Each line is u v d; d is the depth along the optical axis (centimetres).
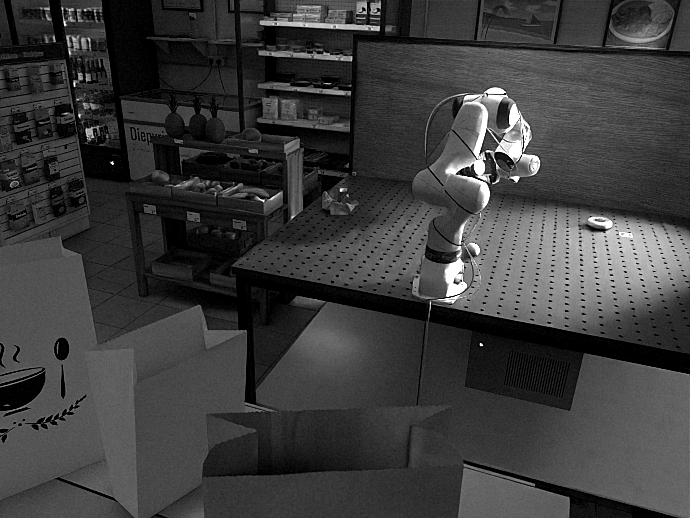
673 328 176.3
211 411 67.1
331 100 521.0
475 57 274.6
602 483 202.0
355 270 207.2
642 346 167.4
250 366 225.4
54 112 409.1
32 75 384.0
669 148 261.4
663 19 422.9
